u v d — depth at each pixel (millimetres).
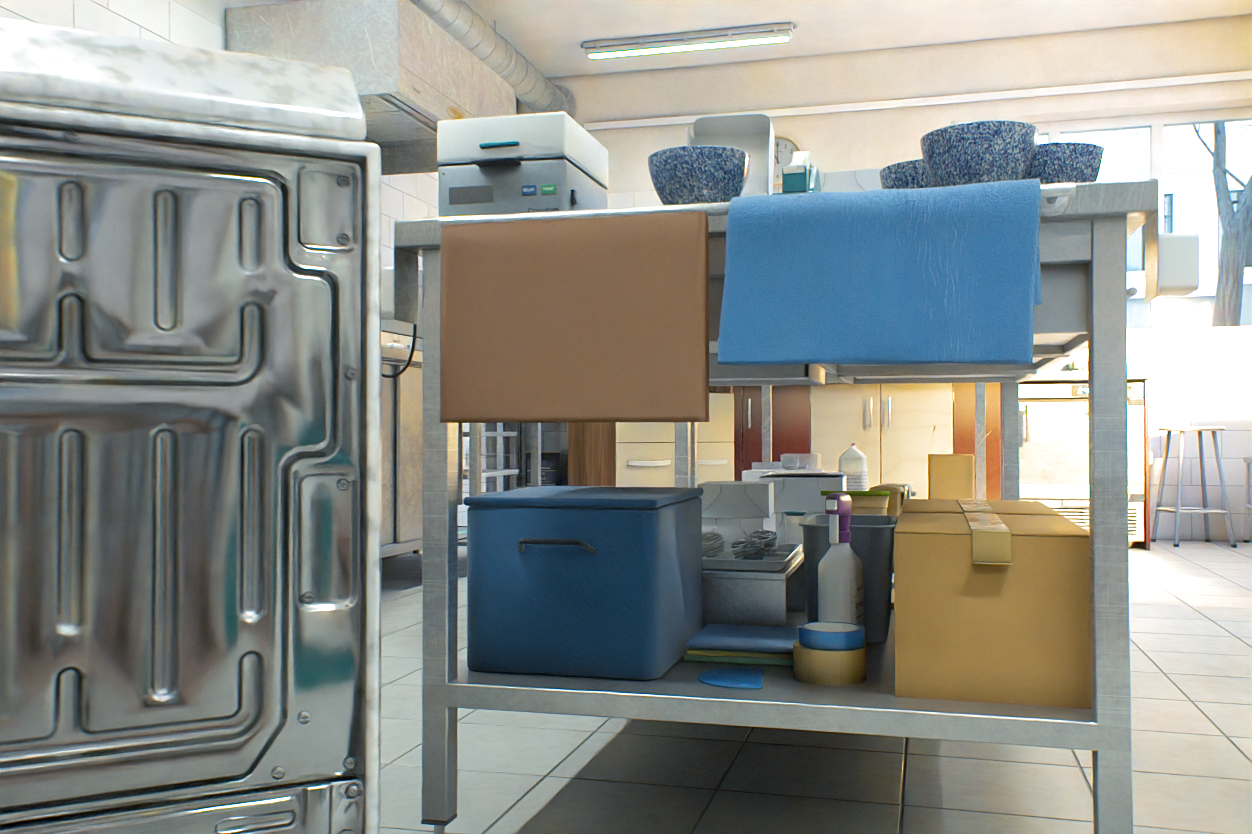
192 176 1043
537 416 1487
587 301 1472
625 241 1461
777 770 2018
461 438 4819
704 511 2382
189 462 1039
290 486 1090
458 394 1516
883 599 1919
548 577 1670
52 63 1003
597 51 6579
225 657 1050
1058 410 5860
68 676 1006
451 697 1626
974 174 1469
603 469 4446
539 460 5467
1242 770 2038
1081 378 5796
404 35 4160
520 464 7231
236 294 1058
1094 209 1389
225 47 4288
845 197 1393
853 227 1382
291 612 1090
